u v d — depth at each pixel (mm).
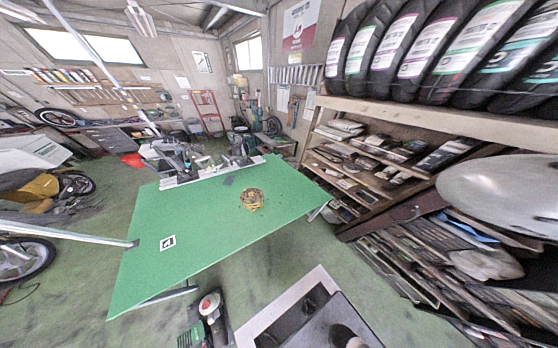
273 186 1173
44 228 447
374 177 963
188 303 1027
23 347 845
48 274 1151
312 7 1035
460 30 385
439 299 833
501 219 298
